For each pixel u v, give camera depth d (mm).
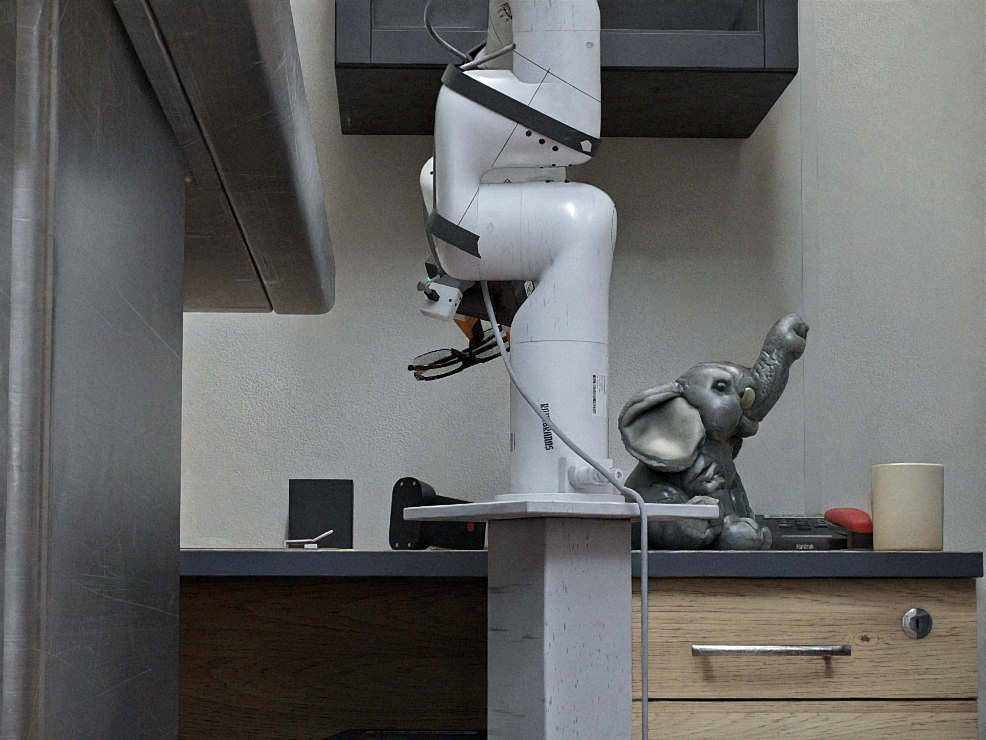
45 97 672
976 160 3278
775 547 2983
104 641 793
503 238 2346
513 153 2348
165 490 1000
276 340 3215
